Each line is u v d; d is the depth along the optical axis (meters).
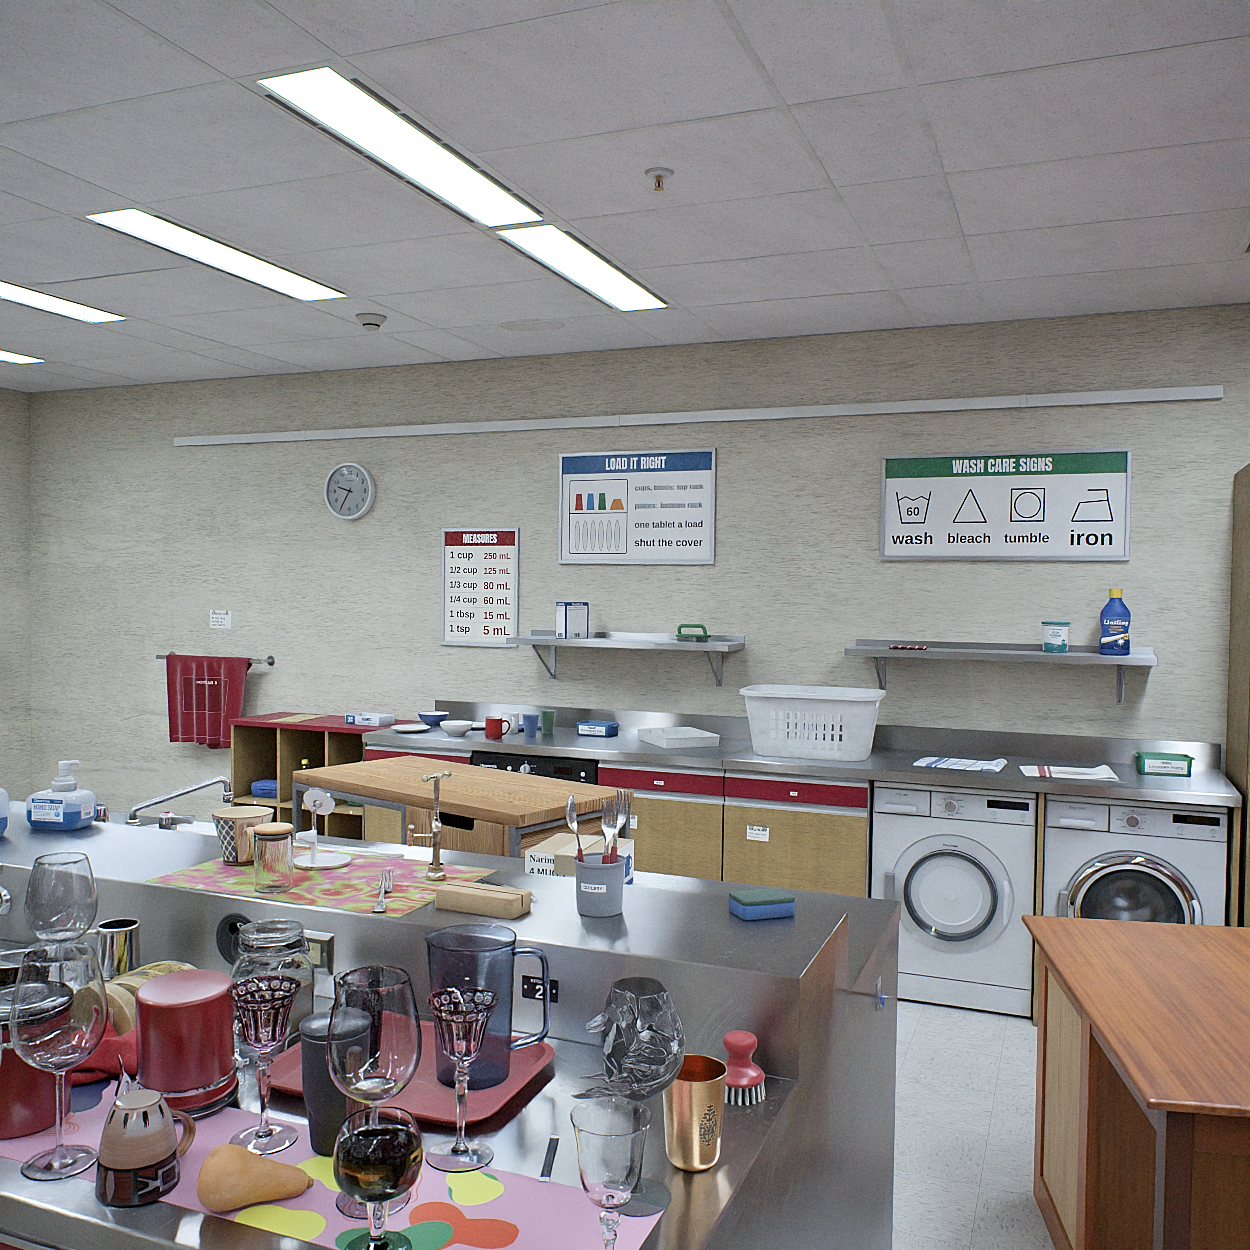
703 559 5.249
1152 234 3.577
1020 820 4.202
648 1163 1.338
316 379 6.053
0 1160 1.326
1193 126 2.749
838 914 1.869
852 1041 1.966
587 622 5.346
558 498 5.533
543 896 1.955
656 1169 1.325
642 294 4.405
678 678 5.322
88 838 2.354
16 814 2.588
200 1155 1.341
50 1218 1.228
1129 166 3.010
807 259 3.891
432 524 5.805
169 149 2.977
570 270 4.085
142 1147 1.237
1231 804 3.878
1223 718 4.466
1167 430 4.515
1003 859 4.232
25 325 5.043
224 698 6.176
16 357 5.799
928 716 4.894
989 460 4.762
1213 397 4.428
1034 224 3.492
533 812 3.088
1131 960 2.645
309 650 6.115
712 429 5.228
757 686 4.924
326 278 4.208
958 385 4.812
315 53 2.429
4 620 6.722
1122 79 2.504
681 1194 1.271
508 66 2.479
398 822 5.176
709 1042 1.614
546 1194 1.265
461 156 3.018
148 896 2.003
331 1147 1.338
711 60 2.439
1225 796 3.884
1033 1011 4.158
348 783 3.515
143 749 6.576
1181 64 2.430
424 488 5.818
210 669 6.223
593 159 3.009
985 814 4.248
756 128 2.794
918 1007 4.337
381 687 5.947
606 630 5.454
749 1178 1.333
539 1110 1.471
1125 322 4.563
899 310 4.577
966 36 2.319
